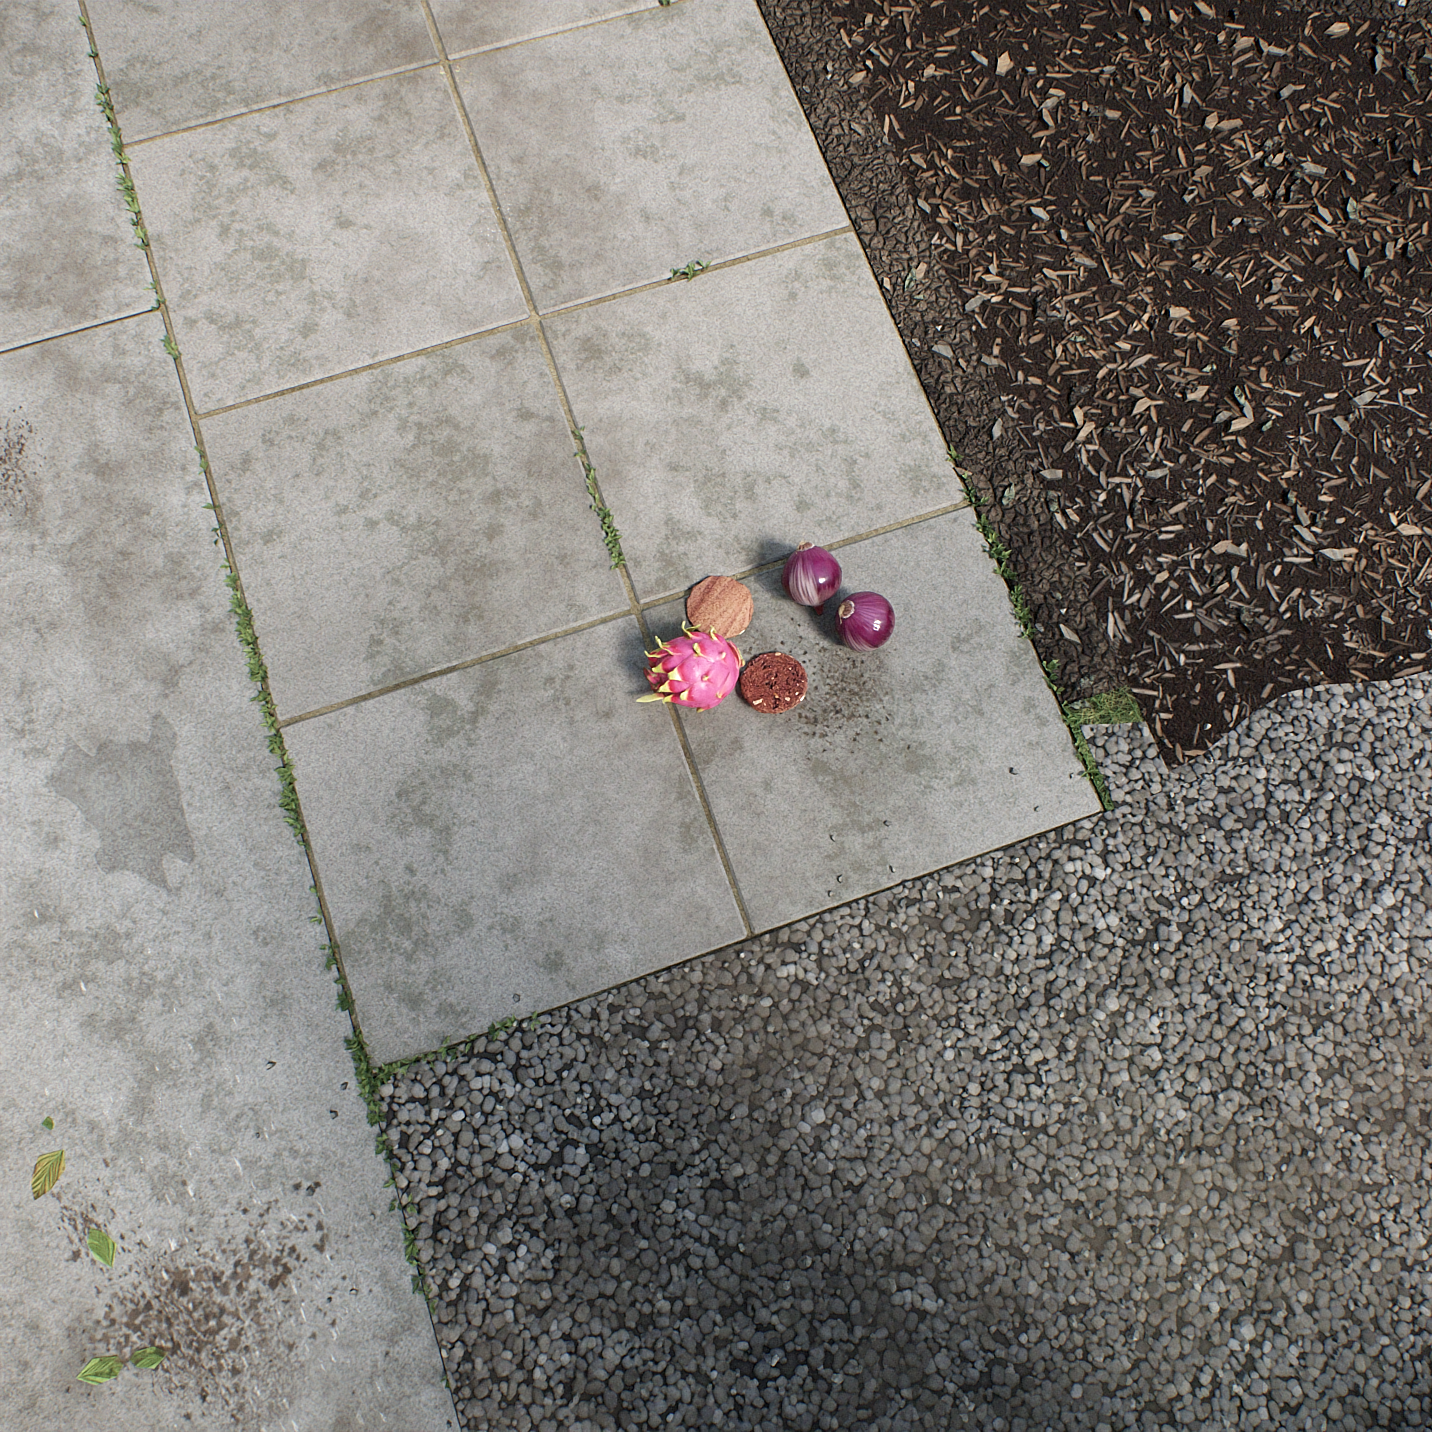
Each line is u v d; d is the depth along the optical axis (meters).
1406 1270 0.998
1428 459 1.184
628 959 1.034
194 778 1.057
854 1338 0.968
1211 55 1.295
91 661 1.080
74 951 1.017
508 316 1.182
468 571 1.116
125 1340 0.946
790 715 1.093
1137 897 1.065
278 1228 0.971
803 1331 0.968
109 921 1.025
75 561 1.102
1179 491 1.165
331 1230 0.972
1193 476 1.170
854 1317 0.972
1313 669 1.124
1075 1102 1.020
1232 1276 0.991
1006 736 1.096
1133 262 1.227
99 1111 0.987
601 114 1.244
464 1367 0.952
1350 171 1.265
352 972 1.022
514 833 1.056
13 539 1.105
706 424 1.161
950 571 1.133
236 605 1.093
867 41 1.281
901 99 1.265
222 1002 1.012
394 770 1.066
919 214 1.231
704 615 1.105
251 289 1.178
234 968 1.019
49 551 1.104
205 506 1.117
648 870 1.053
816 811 1.072
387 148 1.224
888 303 1.204
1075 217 1.237
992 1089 1.020
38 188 1.197
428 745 1.073
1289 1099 1.028
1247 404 1.186
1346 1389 0.974
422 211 1.207
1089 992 1.043
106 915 1.026
